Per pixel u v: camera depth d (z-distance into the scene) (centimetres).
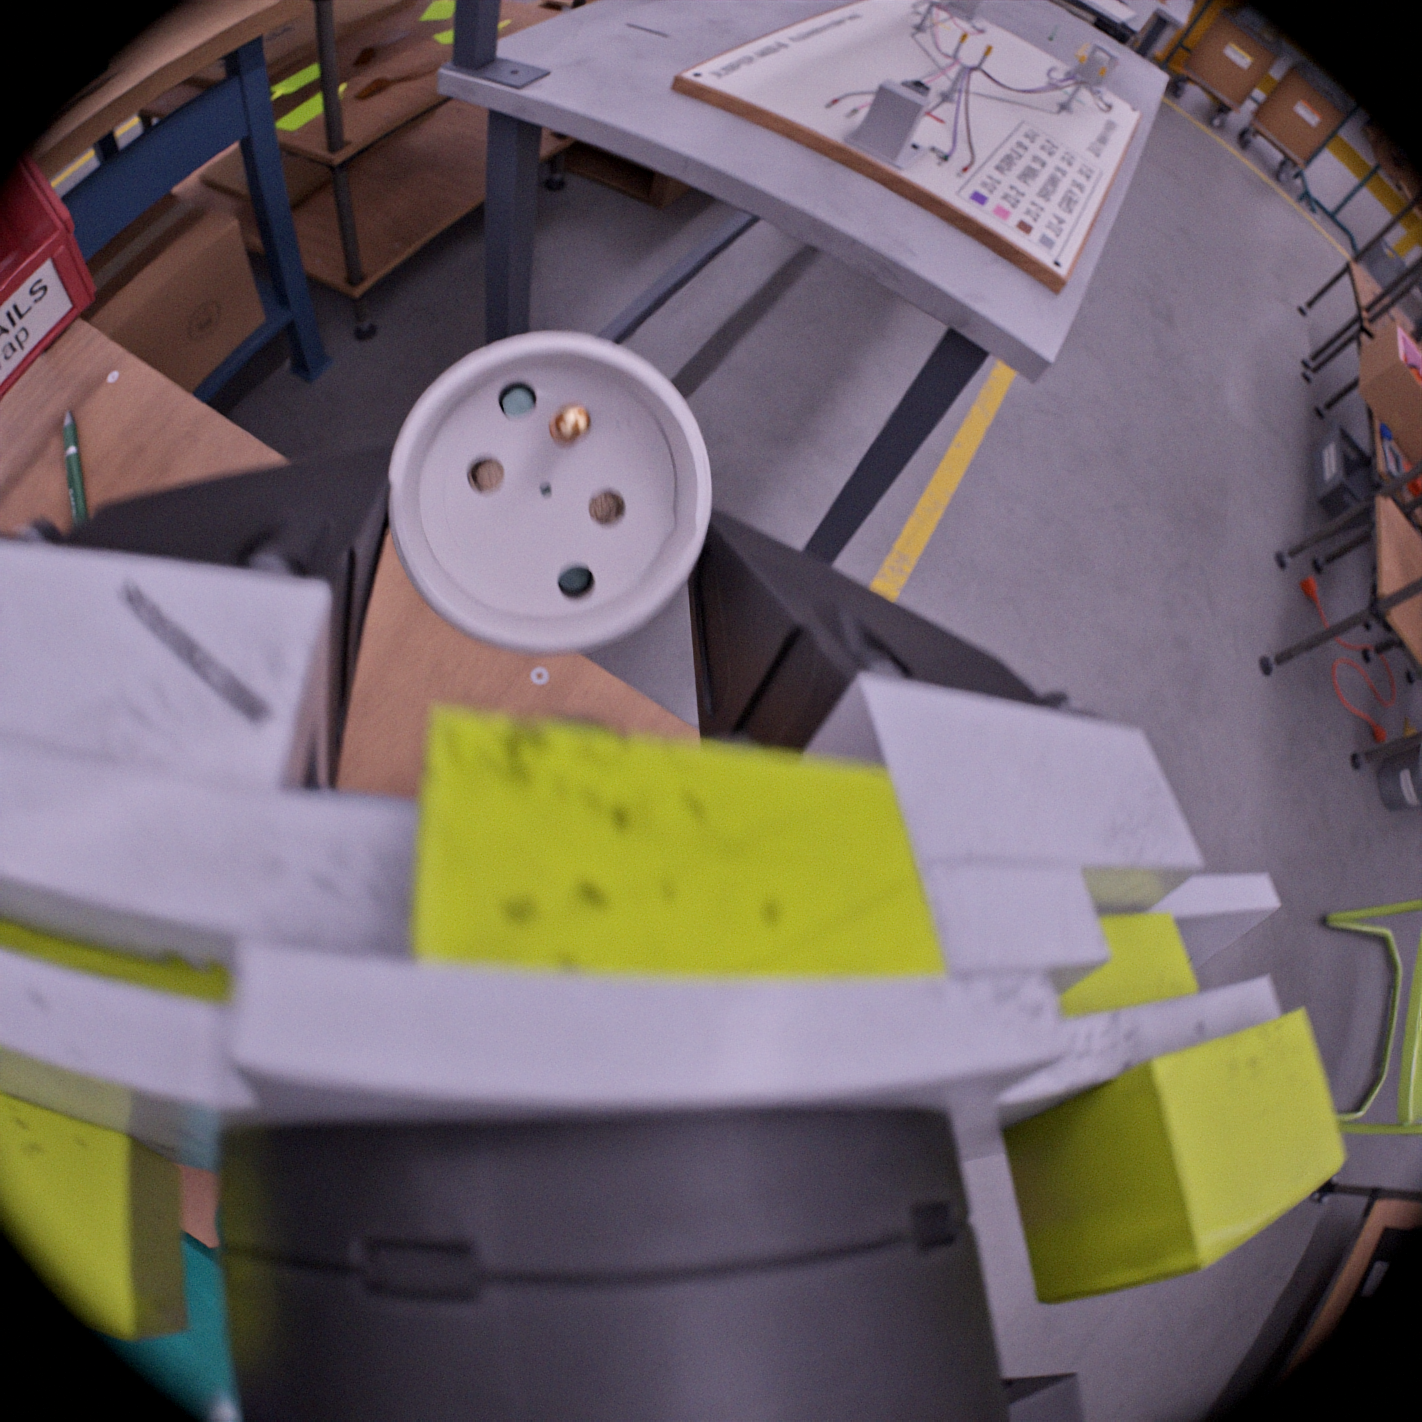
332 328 136.8
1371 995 143.4
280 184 88.5
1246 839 145.6
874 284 167.0
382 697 35.5
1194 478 172.8
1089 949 6.2
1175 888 8.1
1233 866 142.9
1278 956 139.7
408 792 34.6
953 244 54.6
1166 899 8.7
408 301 141.8
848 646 9.6
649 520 12.1
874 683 7.6
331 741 7.8
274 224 94.2
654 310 130.5
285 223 96.3
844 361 157.1
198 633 5.1
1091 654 148.7
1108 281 191.7
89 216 59.7
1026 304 54.1
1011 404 164.1
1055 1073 5.3
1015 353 53.9
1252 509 176.0
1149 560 160.0
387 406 134.1
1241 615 163.0
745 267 160.5
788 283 161.4
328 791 6.5
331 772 8.1
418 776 34.9
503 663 37.1
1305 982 139.6
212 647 5.1
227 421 37.6
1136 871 7.4
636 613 11.0
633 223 158.9
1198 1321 111.1
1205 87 268.7
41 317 25.3
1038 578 151.0
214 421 37.5
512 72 52.0
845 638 9.7
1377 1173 129.8
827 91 56.6
